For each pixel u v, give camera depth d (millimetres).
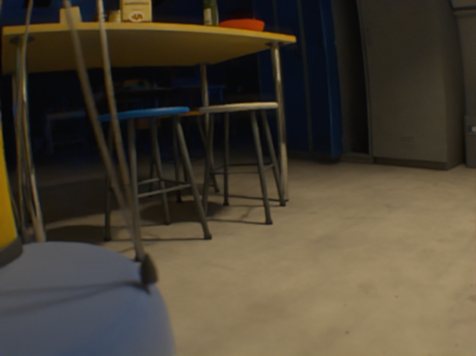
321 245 1069
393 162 2374
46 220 1553
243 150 4139
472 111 2194
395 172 2138
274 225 1309
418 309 635
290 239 1148
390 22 2131
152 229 1356
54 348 319
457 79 2098
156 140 1290
